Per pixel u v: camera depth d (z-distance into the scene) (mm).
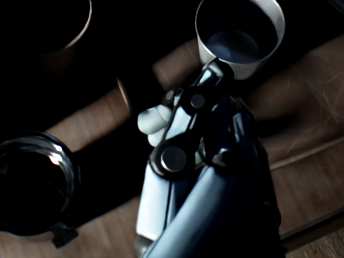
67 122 717
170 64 741
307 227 682
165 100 520
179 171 442
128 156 705
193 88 461
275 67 743
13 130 711
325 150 713
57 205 682
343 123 721
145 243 430
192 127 453
